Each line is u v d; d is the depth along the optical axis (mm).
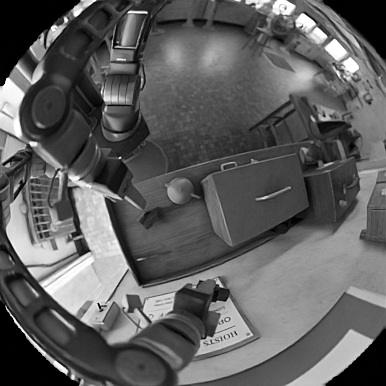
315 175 378
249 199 351
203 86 1540
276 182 371
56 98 52
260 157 561
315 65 2587
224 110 1573
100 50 1206
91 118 395
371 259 122
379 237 127
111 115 321
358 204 366
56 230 738
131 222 455
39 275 402
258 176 360
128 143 436
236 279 358
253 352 112
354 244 214
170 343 76
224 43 1696
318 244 331
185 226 491
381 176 214
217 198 340
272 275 311
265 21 1263
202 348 143
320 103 2137
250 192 353
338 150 843
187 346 78
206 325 135
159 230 473
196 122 1497
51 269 579
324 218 372
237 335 158
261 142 1648
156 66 1428
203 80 1546
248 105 1650
